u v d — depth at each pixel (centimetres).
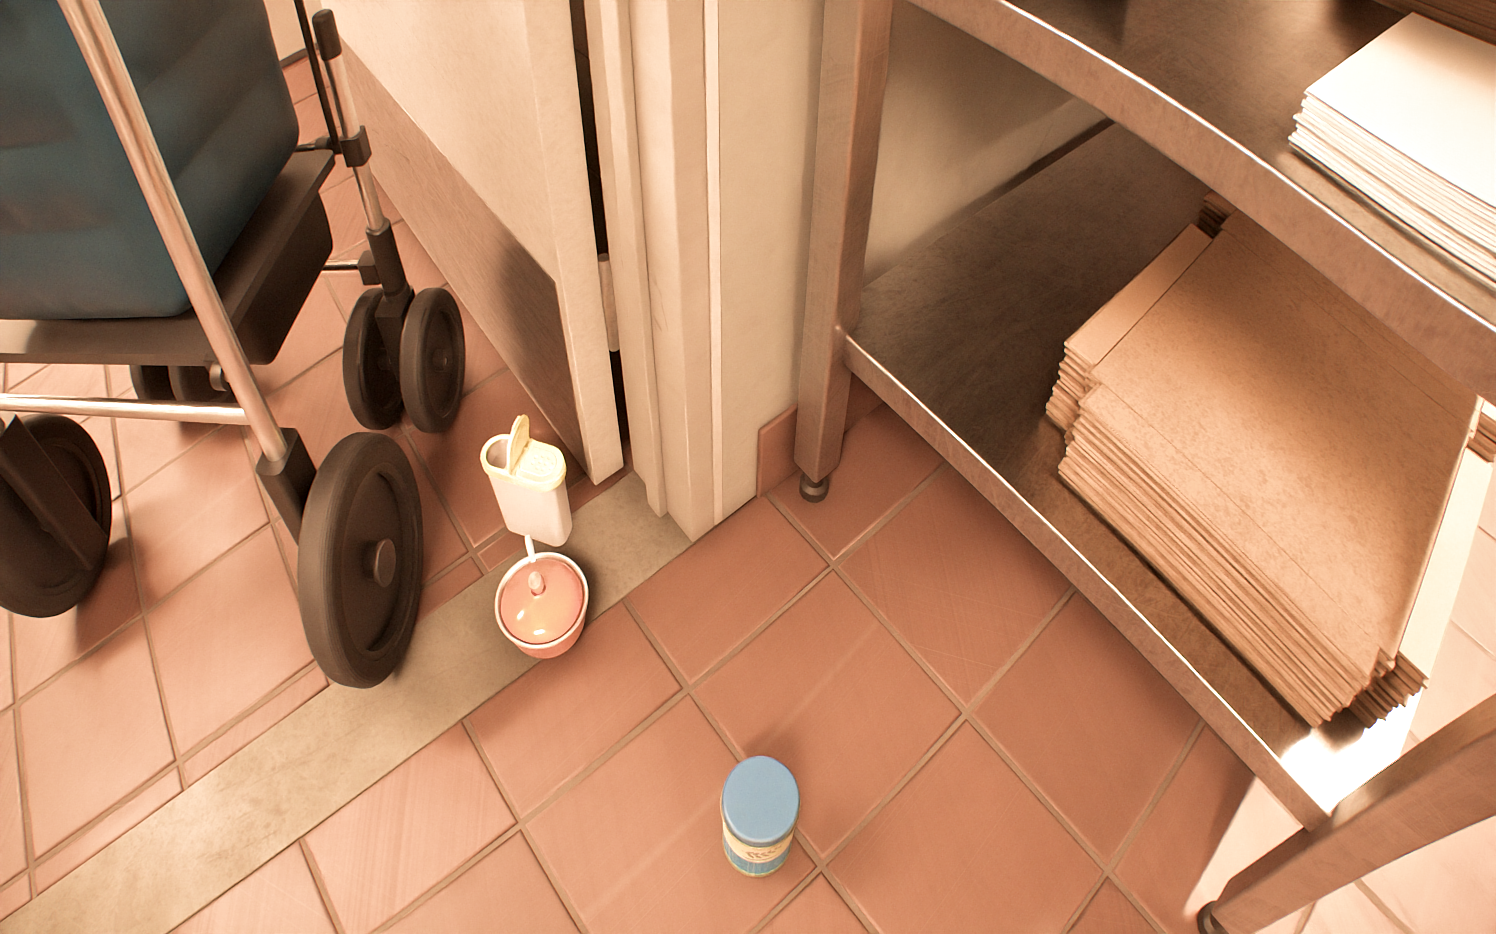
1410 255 31.5
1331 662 47.4
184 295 57.6
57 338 61.5
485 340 109.3
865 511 91.9
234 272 65.5
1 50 40.8
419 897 66.6
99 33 37.8
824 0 58.5
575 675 80.2
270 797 71.0
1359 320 67.7
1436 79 37.9
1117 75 41.4
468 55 69.2
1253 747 51.6
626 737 76.5
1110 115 43.1
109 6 44.0
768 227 69.2
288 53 167.4
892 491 93.5
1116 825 69.1
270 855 67.5
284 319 74.3
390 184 123.5
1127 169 95.7
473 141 78.1
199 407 61.1
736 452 85.4
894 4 63.9
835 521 91.2
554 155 65.1
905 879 67.8
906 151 76.9
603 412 87.2
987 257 83.5
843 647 81.8
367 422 92.8
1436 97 36.1
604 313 79.2
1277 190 35.7
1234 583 53.5
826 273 70.8
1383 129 33.0
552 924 65.6
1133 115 41.7
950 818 70.9
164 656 79.7
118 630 81.4
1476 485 54.7
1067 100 94.7
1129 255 84.6
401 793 72.3
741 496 91.2
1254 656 53.9
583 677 80.1
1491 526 87.5
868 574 87.1
